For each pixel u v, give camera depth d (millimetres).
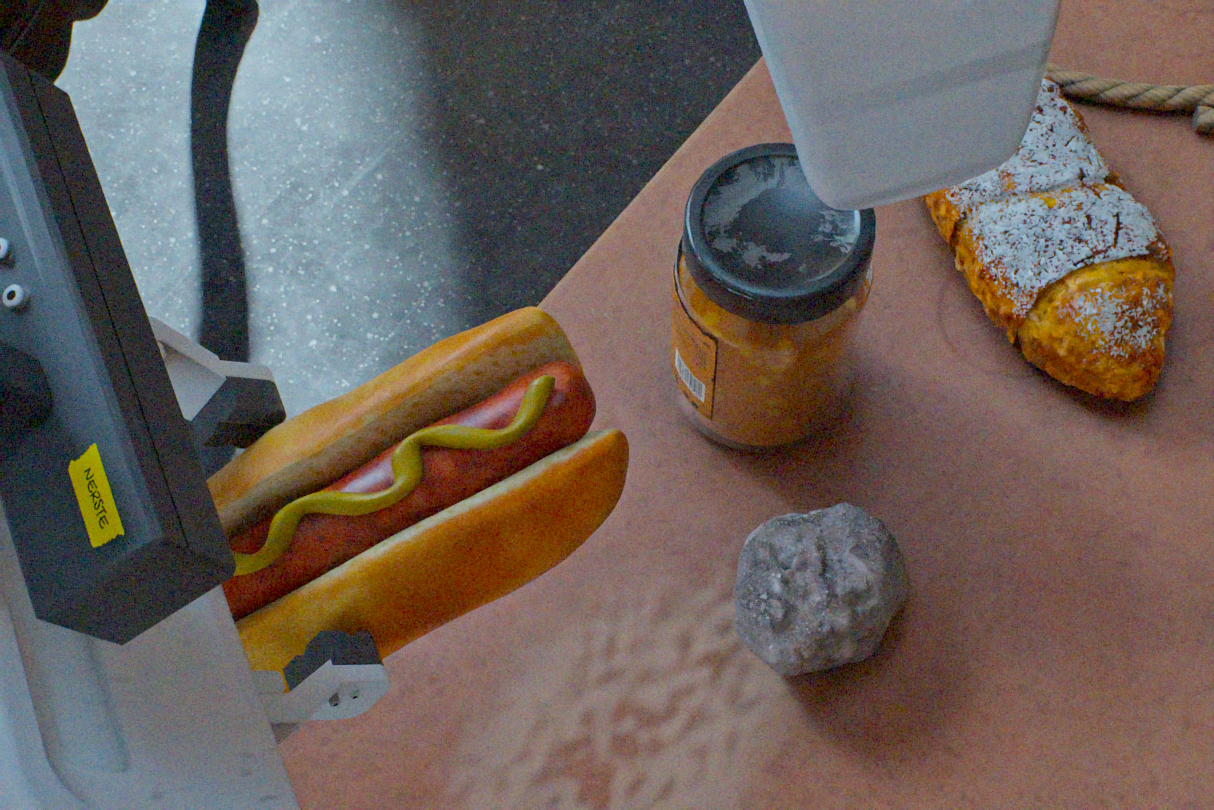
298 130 1914
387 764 655
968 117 360
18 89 439
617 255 738
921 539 688
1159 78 771
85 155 451
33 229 421
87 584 390
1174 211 745
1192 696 664
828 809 648
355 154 1901
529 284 1839
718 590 681
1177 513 692
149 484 394
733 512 693
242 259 1852
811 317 626
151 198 1881
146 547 387
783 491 697
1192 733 658
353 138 1909
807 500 695
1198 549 686
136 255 1854
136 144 1908
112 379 404
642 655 670
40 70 1660
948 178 377
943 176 376
